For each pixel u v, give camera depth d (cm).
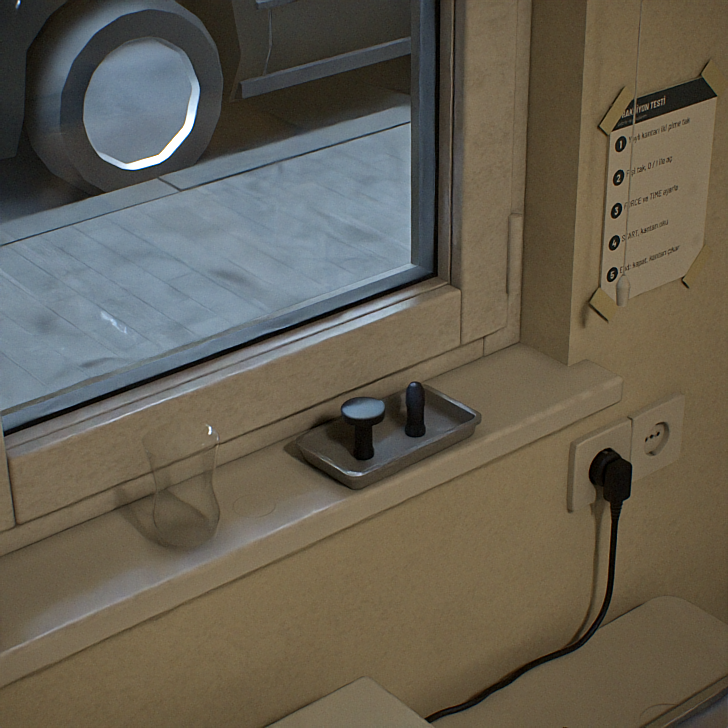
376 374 152.9
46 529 137.9
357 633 158.1
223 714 150.4
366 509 144.8
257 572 146.3
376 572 156.6
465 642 169.6
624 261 152.5
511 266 158.4
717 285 174.5
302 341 147.2
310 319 150.1
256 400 144.6
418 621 163.4
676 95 158.0
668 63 156.2
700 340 176.2
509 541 168.0
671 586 190.7
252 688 151.6
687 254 168.5
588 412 160.0
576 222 156.2
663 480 181.6
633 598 186.6
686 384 177.6
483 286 157.8
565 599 178.1
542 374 162.1
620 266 162.3
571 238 157.3
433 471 148.6
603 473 170.1
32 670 127.2
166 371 141.7
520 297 165.3
